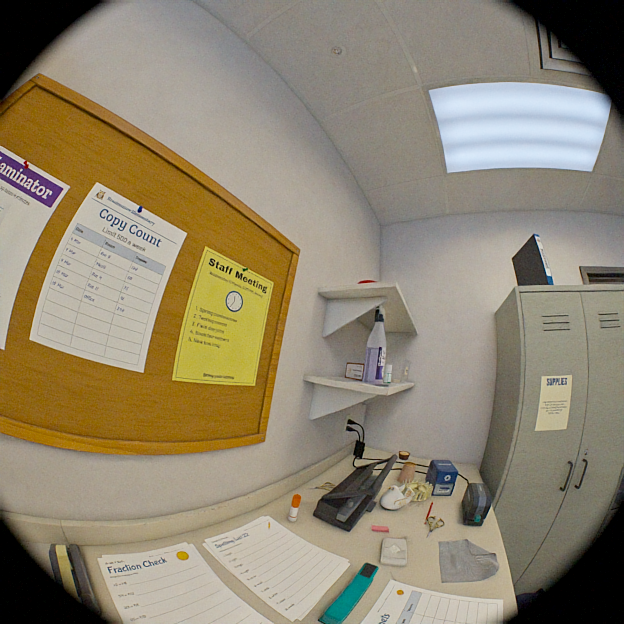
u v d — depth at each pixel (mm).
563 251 613
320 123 817
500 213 964
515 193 770
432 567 163
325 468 745
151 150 253
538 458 311
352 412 1021
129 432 234
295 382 637
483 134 554
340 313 752
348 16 227
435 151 798
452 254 1153
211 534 267
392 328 1098
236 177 452
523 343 515
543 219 727
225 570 169
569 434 249
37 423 95
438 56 293
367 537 324
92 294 208
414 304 1235
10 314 82
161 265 310
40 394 114
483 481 535
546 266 505
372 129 795
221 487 375
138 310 276
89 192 178
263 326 518
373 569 177
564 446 245
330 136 891
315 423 727
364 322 1070
